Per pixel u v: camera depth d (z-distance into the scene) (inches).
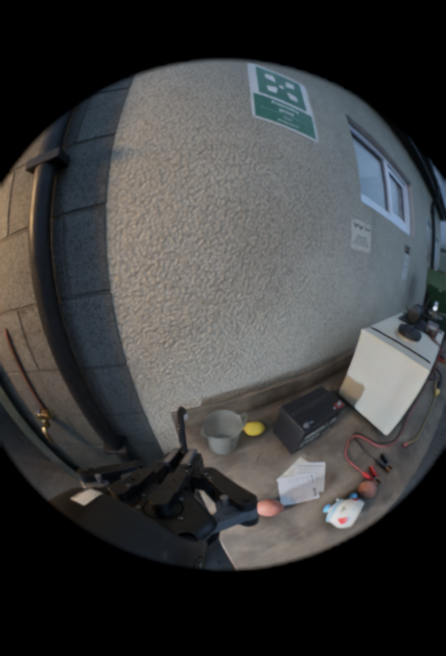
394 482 9.50
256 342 26.59
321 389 23.62
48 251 11.63
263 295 24.22
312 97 13.46
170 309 20.65
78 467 24.02
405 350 17.24
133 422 24.26
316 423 18.32
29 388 15.35
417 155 23.89
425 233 46.61
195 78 9.05
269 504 11.81
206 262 20.20
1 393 11.67
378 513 6.48
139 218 16.04
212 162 16.03
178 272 19.53
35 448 25.30
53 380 17.41
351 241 26.89
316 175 20.33
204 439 22.81
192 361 24.03
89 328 17.71
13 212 8.66
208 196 17.53
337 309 31.10
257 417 26.57
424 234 45.95
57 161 8.10
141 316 19.72
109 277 17.02
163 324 20.96
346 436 20.46
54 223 12.25
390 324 24.85
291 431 19.65
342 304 31.25
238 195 18.49
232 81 10.39
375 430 19.60
